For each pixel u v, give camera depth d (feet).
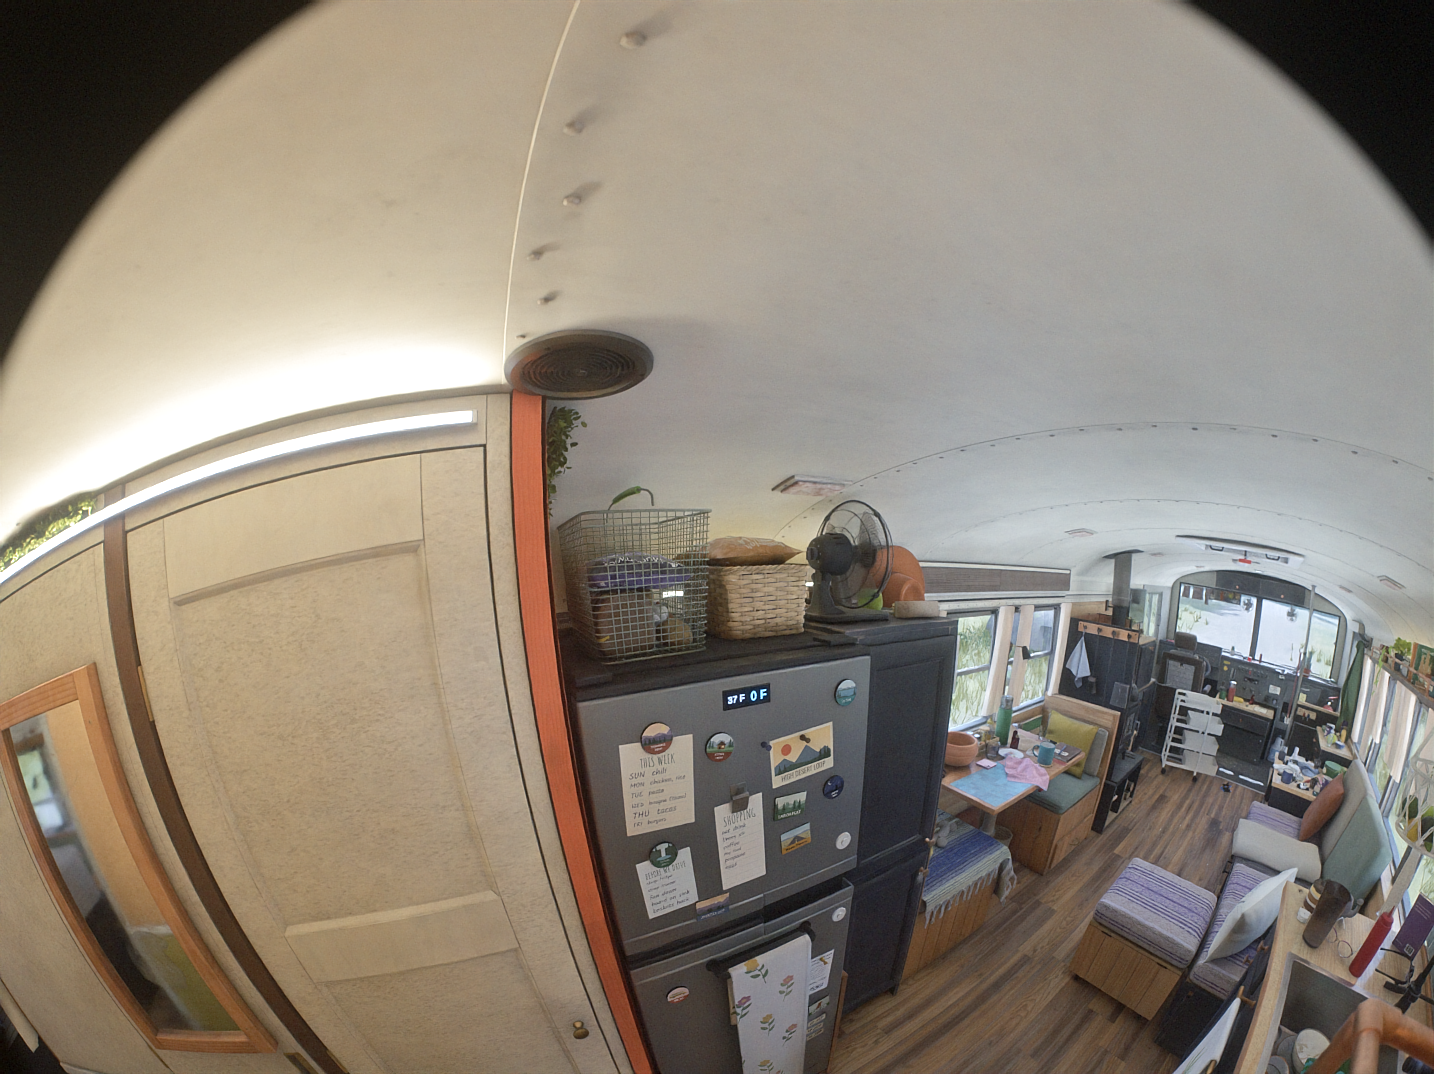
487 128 0.290
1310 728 7.013
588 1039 2.330
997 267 0.738
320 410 1.028
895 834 4.312
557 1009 2.174
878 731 3.804
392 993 1.699
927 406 1.887
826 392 1.776
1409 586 1.432
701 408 1.903
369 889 1.581
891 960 5.058
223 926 1.131
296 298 0.480
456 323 0.880
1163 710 11.613
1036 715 9.047
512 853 1.872
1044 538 6.181
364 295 0.603
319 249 0.383
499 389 1.370
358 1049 1.593
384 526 1.323
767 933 3.153
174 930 0.909
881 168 0.478
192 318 0.296
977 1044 4.559
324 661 1.334
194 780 1.042
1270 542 3.573
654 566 2.581
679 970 2.852
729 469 2.899
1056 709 8.818
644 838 2.472
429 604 1.488
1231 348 0.642
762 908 3.068
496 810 1.797
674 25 0.166
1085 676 8.505
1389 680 3.365
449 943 1.796
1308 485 1.273
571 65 0.209
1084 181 0.355
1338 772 4.710
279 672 1.236
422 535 1.407
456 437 1.364
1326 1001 1.299
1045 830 7.447
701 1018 3.092
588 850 2.025
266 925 1.286
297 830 1.368
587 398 1.562
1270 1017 1.426
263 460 0.959
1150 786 10.045
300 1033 1.376
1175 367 0.913
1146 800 9.432
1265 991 1.634
